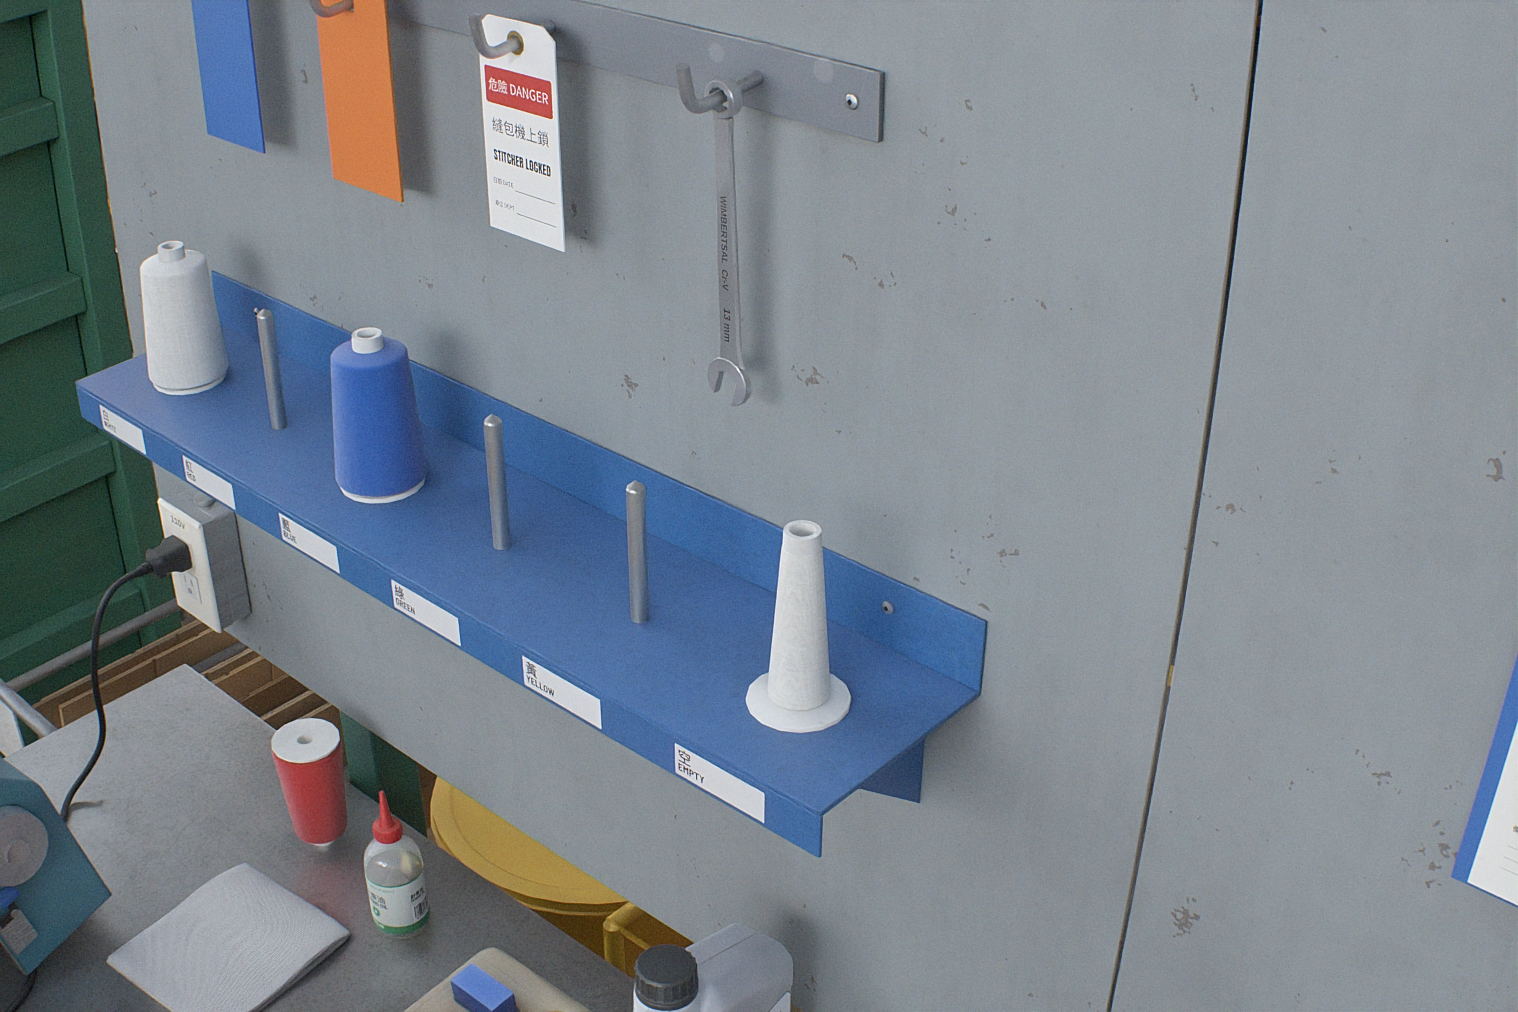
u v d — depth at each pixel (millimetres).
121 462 2893
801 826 978
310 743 1540
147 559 1617
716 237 1058
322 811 1556
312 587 1584
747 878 1300
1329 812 913
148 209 1528
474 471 1283
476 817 2146
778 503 1115
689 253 1079
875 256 979
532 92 1064
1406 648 842
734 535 1150
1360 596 849
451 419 1318
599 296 1152
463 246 1230
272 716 2307
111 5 1441
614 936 1905
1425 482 800
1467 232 736
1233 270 828
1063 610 988
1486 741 828
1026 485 971
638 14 1021
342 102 1203
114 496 2963
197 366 1382
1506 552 783
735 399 1059
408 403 1225
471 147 1181
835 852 1216
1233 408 859
